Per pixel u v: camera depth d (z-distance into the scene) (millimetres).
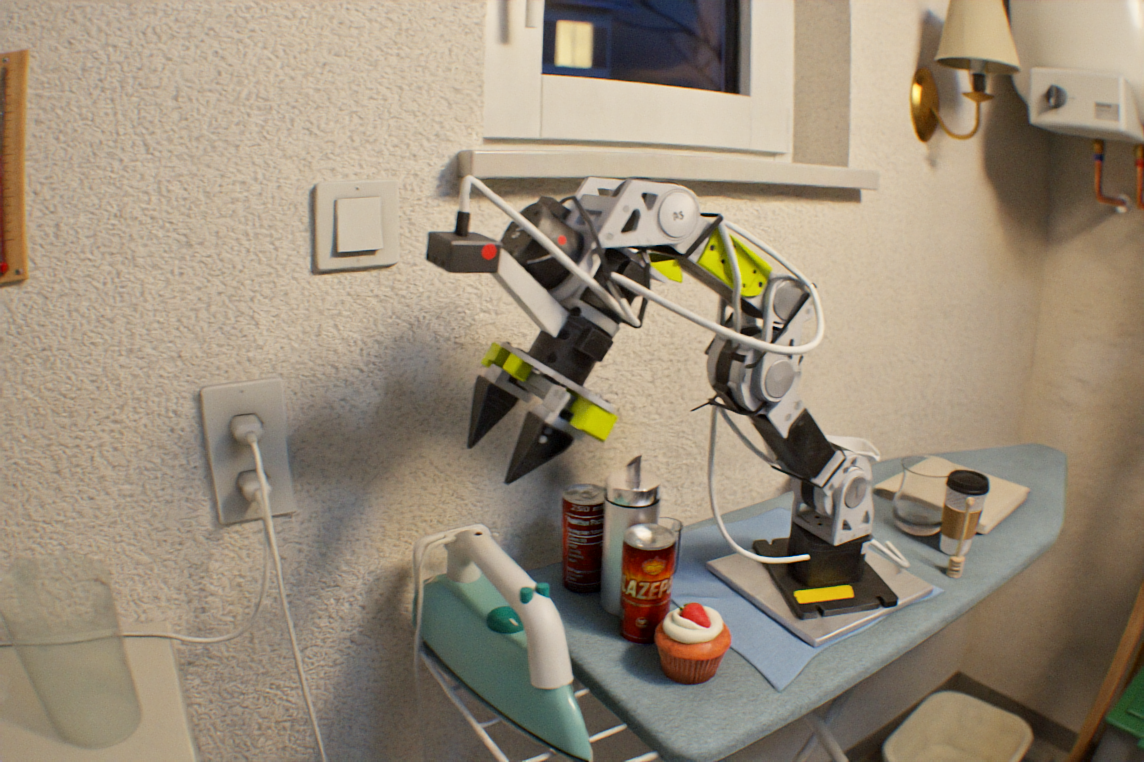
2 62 493
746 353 713
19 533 601
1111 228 1394
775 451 825
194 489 707
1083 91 1009
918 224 1240
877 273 1201
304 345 743
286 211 702
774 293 691
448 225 798
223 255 677
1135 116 985
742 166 942
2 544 591
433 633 756
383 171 746
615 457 990
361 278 761
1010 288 1486
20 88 512
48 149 552
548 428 591
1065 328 1538
